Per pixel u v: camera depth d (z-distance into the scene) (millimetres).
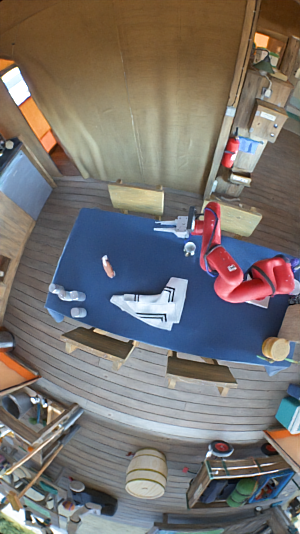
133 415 1422
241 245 1048
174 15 304
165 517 767
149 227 1095
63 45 461
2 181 1311
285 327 859
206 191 1909
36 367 1549
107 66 714
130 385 1517
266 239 1882
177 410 1432
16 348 1601
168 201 2035
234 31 340
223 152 1335
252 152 1290
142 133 1359
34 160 1609
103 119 1258
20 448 668
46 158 1827
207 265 690
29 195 1761
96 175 1998
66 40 424
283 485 592
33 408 1235
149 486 781
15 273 1850
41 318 1704
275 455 929
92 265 1041
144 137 1402
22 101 1333
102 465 1198
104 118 1245
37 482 689
